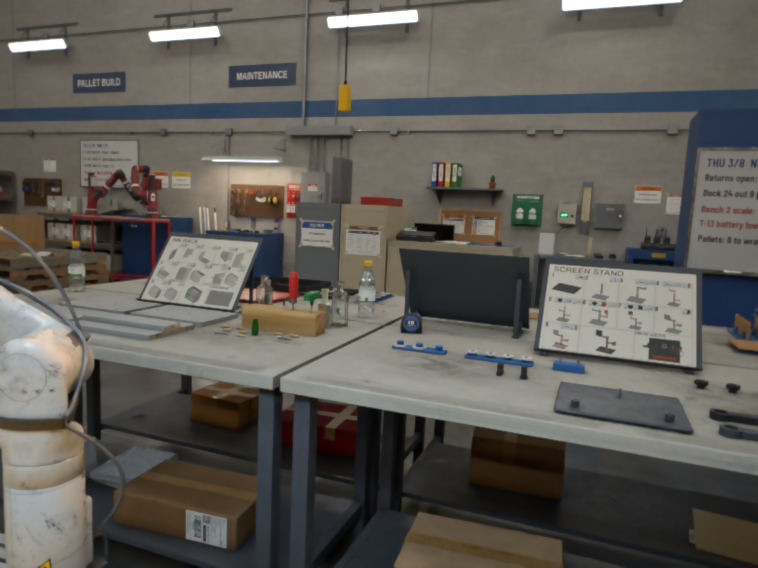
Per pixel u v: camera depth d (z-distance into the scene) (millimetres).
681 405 1237
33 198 9638
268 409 1401
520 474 2200
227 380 1389
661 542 1908
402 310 2359
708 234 3442
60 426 691
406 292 2024
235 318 2016
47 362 681
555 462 2158
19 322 743
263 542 1447
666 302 1662
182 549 1739
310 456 1385
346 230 4298
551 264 1822
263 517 1439
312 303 1809
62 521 721
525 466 2191
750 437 1080
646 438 1065
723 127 3371
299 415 1371
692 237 3474
